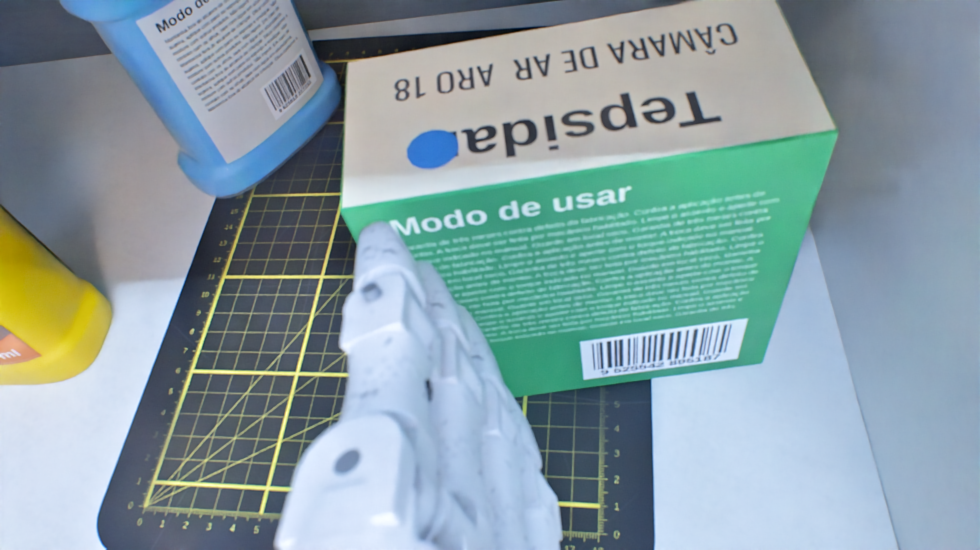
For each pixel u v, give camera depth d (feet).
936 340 0.711
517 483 0.481
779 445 0.918
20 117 1.508
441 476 0.389
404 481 0.299
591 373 0.954
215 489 0.991
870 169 0.844
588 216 0.689
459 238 0.701
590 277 0.772
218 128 1.176
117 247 1.270
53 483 1.040
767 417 0.939
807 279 1.038
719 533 0.872
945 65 0.656
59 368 1.103
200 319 1.150
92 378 1.128
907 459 0.798
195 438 1.037
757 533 0.866
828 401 0.939
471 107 0.702
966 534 0.678
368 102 0.728
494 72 0.724
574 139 0.660
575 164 0.644
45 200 1.361
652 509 0.892
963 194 0.641
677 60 0.695
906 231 0.761
